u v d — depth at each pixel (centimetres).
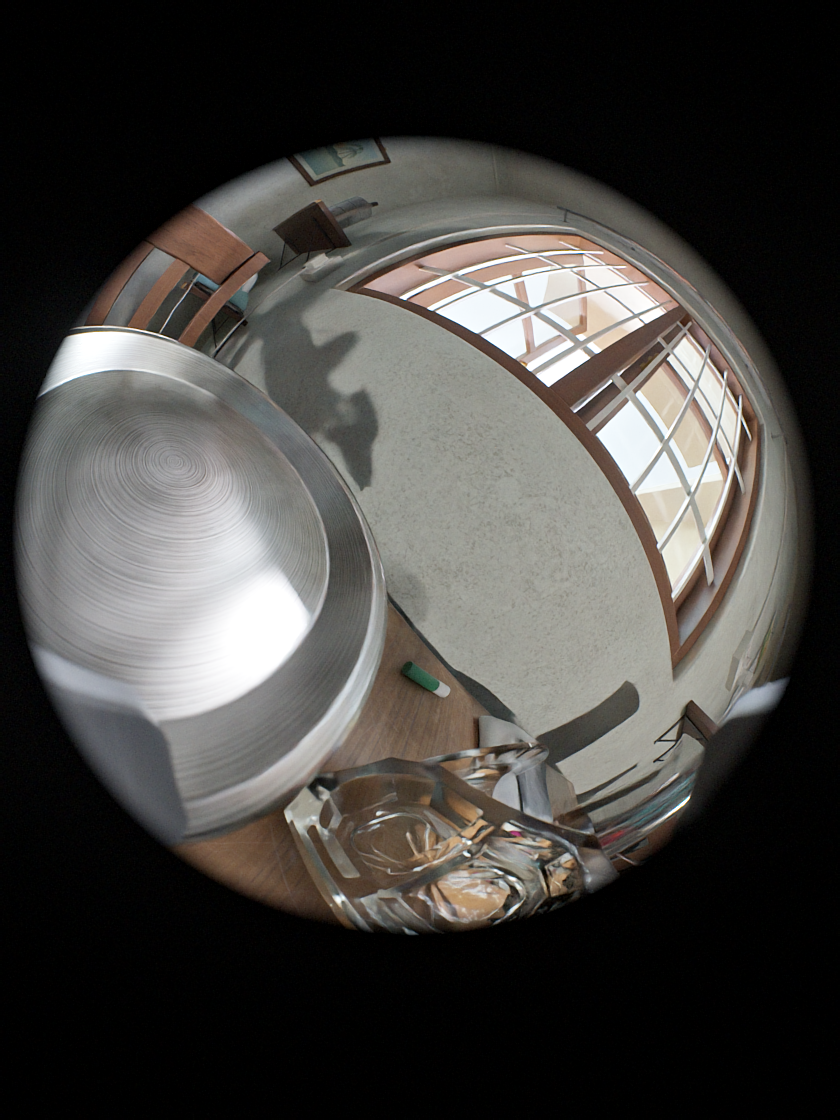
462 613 20.2
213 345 37.9
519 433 18.0
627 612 15.5
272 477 11.1
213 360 7.4
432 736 9.6
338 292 22.4
